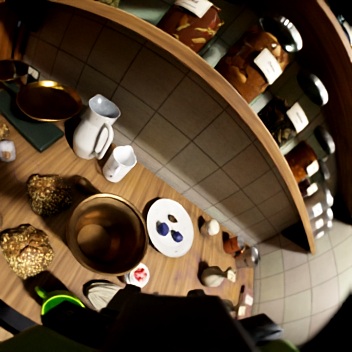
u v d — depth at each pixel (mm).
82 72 453
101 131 378
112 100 486
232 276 321
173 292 320
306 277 233
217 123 412
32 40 407
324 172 207
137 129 522
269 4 111
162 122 476
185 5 147
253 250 514
